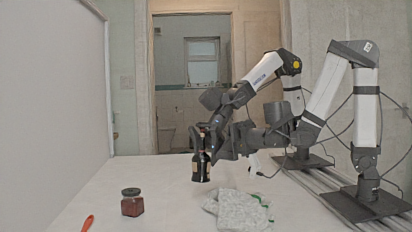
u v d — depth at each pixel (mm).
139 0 1767
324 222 678
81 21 1020
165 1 3178
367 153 652
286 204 812
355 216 615
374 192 660
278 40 3172
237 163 1284
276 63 1032
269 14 3144
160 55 5486
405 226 537
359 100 661
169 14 3232
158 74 5518
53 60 773
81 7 1011
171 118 5603
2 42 498
